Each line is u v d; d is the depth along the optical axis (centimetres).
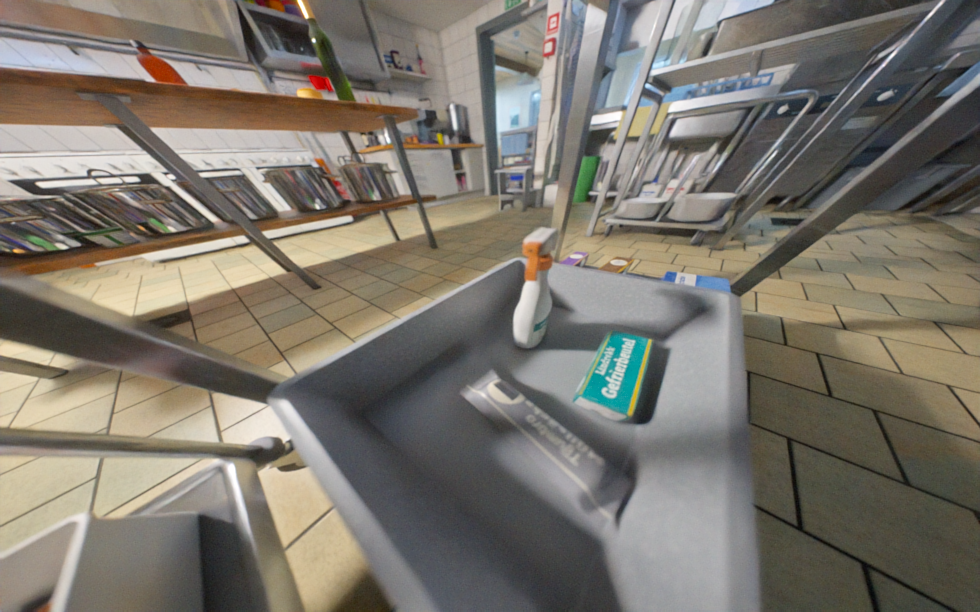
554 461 20.7
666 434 22.0
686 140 216.0
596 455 21.3
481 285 41.3
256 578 19.4
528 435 22.7
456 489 23.7
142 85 55.7
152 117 74.6
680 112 116.3
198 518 23.7
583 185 253.2
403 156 111.3
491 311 49.1
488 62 266.7
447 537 16.5
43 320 14.0
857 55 143.2
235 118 83.7
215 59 174.2
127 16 140.0
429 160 289.3
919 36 60.4
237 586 19.6
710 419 18.2
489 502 22.6
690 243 126.7
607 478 20.9
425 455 26.8
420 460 26.4
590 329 44.0
